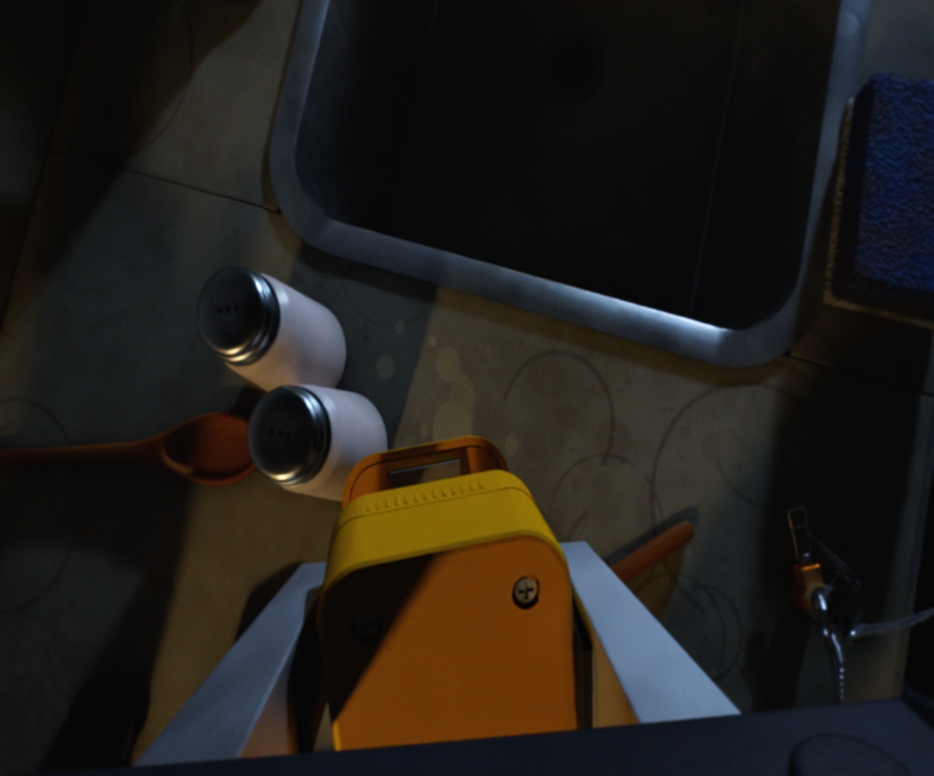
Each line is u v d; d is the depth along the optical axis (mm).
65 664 392
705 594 354
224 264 406
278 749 77
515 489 100
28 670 394
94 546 397
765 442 358
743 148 516
